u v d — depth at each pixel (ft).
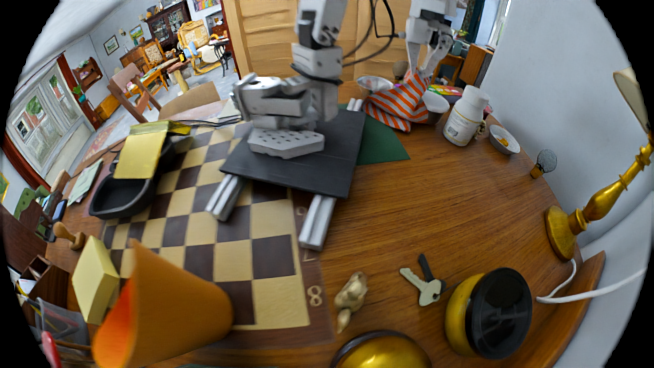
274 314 0.469
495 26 7.491
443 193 0.709
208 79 7.807
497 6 5.936
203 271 0.530
